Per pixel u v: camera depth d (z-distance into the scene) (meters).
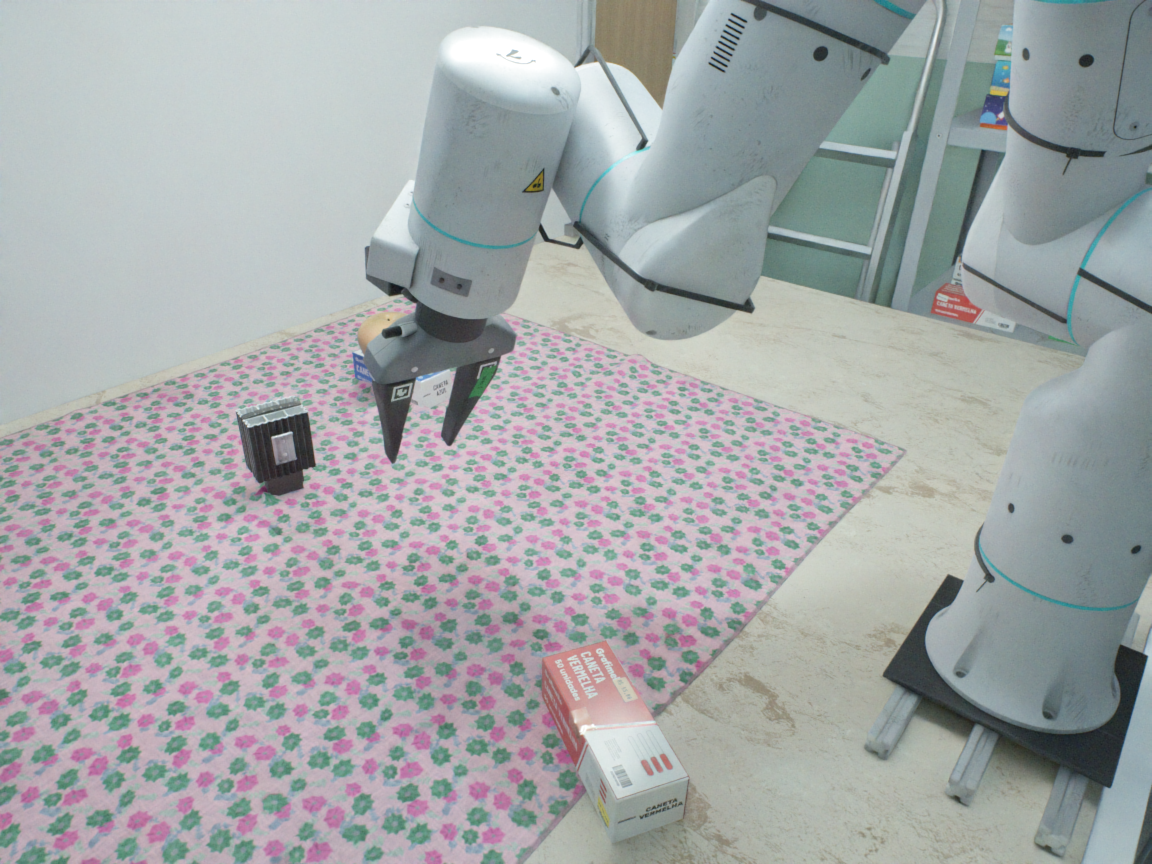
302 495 1.028
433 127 0.567
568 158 0.596
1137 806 0.678
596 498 1.036
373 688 0.762
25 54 1.045
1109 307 0.572
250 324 1.417
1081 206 0.576
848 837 0.644
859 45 0.445
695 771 0.693
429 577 0.899
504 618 0.846
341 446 1.131
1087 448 0.608
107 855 0.618
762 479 1.082
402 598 0.869
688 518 1.003
